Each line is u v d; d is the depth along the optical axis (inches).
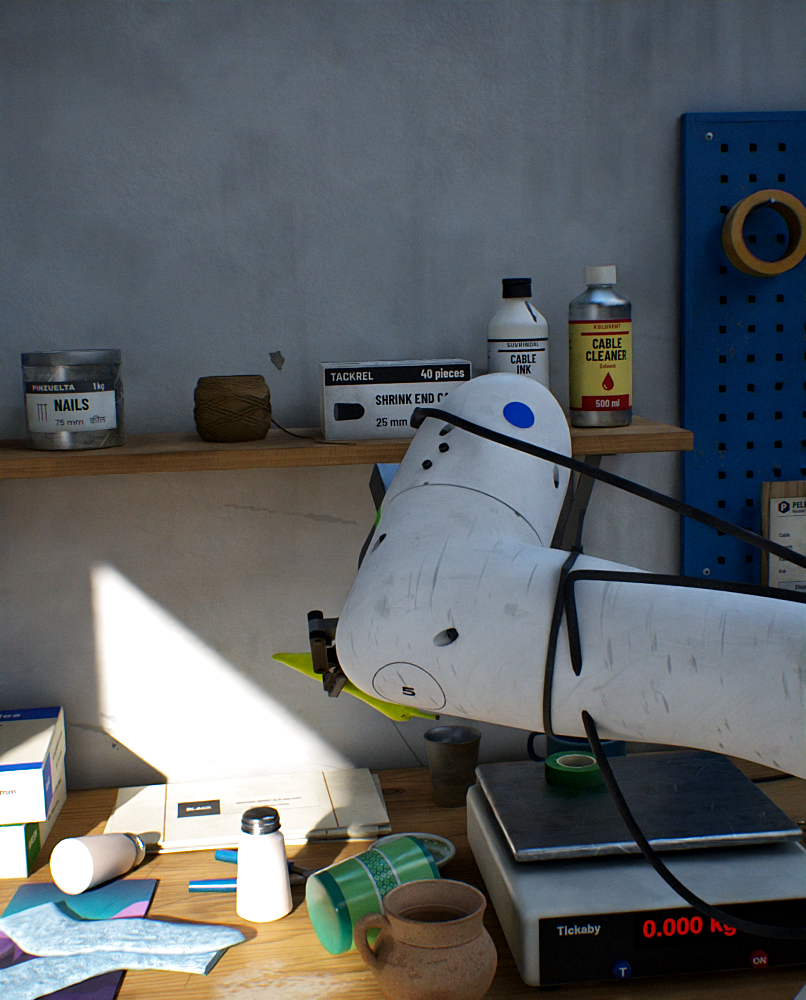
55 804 63.99
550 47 65.47
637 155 66.72
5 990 47.05
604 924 45.81
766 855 49.70
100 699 67.79
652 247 67.49
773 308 67.84
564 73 65.73
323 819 61.72
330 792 65.13
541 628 27.93
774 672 26.88
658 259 67.61
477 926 44.38
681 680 27.38
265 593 67.92
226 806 63.64
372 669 29.19
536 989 47.05
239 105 64.25
